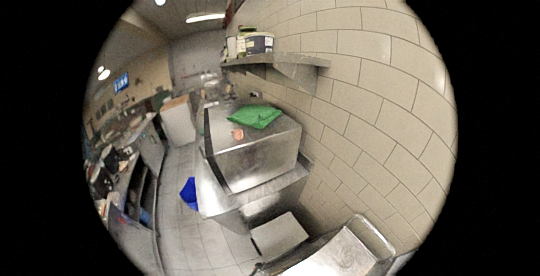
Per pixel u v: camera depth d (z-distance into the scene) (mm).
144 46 1317
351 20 186
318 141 539
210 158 346
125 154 724
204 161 399
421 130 115
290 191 630
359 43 214
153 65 2097
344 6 166
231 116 551
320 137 519
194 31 2218
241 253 735
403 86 145
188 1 680
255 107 607
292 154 555
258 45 370
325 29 291
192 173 1588
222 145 381
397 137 199
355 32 203
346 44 256
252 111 574
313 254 282
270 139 431
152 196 916
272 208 662
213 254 664
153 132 1443
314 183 638
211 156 345
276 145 464
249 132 447
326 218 577
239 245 814
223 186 441
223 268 539
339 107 385
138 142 923
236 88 1683
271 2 428
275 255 437
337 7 190
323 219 607
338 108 389
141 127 1113
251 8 636
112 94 1212
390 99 198
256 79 981
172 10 691
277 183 573
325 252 283
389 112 212
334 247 293
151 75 2222
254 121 493
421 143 117
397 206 174
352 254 226
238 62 516
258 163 468
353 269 148
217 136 426
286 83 631
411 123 147
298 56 279
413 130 142
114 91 1231
